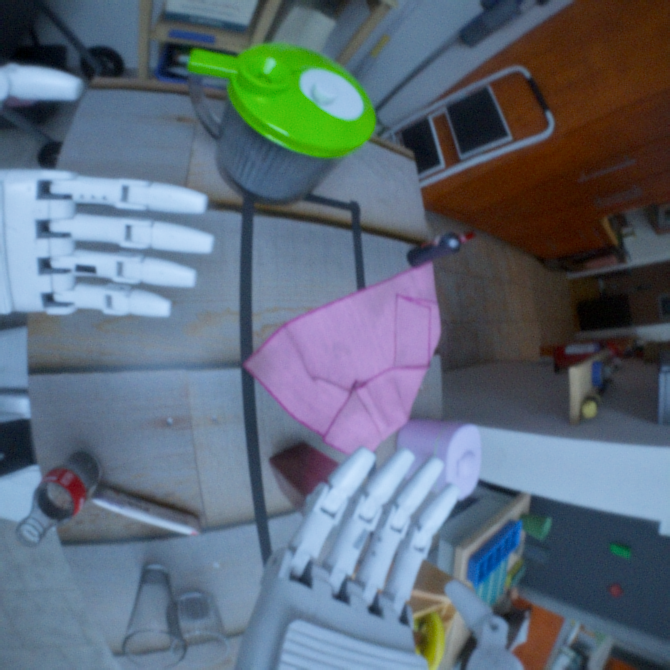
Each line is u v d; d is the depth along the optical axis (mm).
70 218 102
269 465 391
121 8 483
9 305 92
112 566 254
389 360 514
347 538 115
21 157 611
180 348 345
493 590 635
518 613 630
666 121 496
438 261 1721
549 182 1142
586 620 497
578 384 426
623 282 4341
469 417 629
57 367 258
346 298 478
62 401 258
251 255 402
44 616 492
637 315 4124
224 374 372
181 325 347
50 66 493
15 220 80
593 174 945
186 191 117
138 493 295
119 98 291
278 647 58
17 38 266
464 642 575
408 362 534
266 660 53
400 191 572
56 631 497
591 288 4224
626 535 482
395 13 734
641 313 4040
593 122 653
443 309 1703
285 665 51
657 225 1832
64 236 105
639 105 486
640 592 384
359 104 301
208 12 491
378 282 517
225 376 372
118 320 305
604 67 511
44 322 251
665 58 320
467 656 510
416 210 591
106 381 292
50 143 547
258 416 391
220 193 381
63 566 608
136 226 117
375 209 530
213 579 324
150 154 326
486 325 1949
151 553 288
